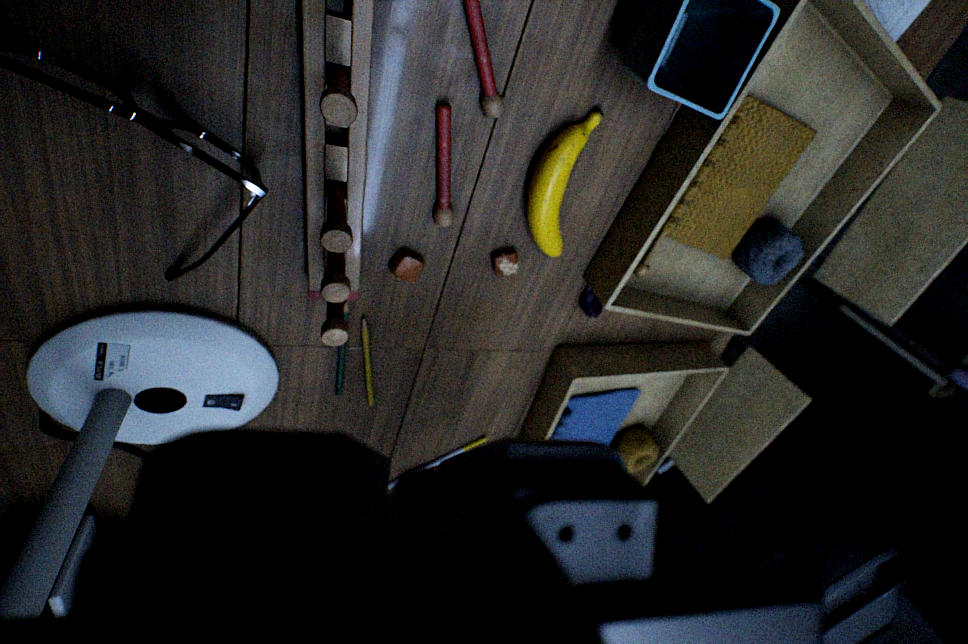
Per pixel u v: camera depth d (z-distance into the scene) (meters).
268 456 0.078
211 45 0.286
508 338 0.562
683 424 0.787
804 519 1.325
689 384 0.778
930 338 2.187
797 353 2.710
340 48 0.286
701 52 0.389
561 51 0.374
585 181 0.463
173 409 0.437
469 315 0.513
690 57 0.397
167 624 0.065
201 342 0.380
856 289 0.868
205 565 0.063
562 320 0.582
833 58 0.483
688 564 1.402
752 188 0.540
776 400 0.959
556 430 0.689
